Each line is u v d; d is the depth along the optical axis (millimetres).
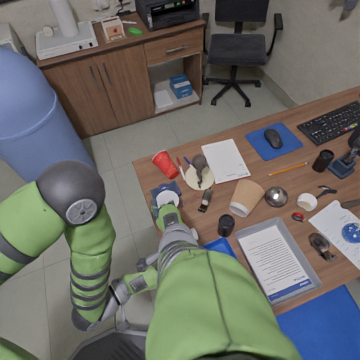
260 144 1118
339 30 1592
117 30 1682
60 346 1383
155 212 644
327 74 1797
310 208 904
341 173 992
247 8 2055
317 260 832
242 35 2192
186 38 1828
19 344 1398
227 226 835
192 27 1762
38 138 1346
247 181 905
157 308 162
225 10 2092
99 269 483
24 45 1880
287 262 829
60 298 1523
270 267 824
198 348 108
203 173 1038
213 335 111
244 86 2521
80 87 1826
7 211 337
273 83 2390
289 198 965
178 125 2278
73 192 350
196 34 1832
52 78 1705
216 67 2652
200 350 107
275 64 2288
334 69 1728
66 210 351
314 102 1251
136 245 1677
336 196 957
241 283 158
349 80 1649
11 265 343
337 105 1229
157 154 1034
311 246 859
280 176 1023
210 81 2605
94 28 1837
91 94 1899
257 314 133
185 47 1832
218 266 180
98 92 1907
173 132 2233
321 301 1027
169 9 1777
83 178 363
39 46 1642
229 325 118
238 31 2270
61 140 1476
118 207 1846
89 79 1804
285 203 941
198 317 126
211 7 2163
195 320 124
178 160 1088
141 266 494
